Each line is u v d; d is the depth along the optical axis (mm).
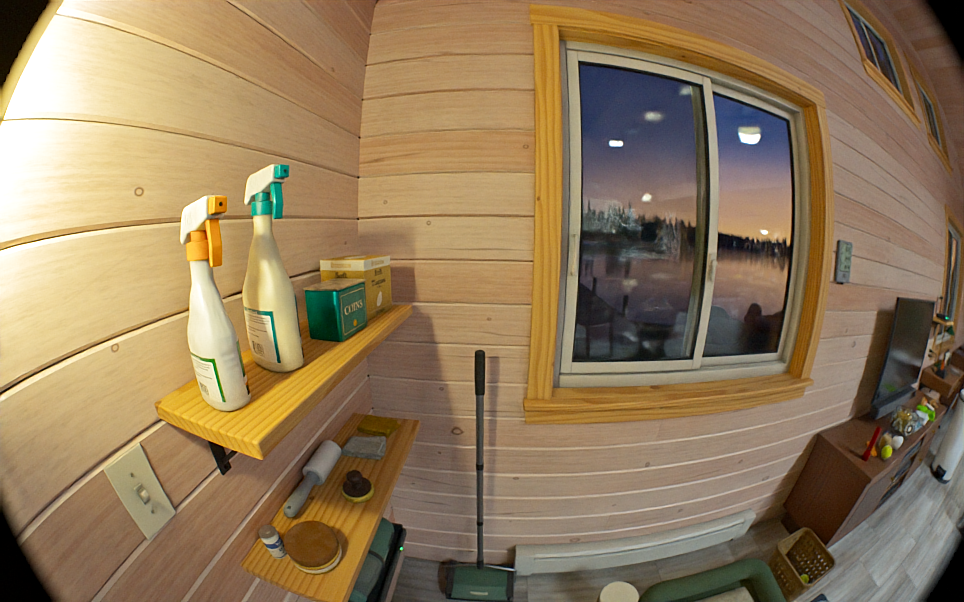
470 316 923
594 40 766
